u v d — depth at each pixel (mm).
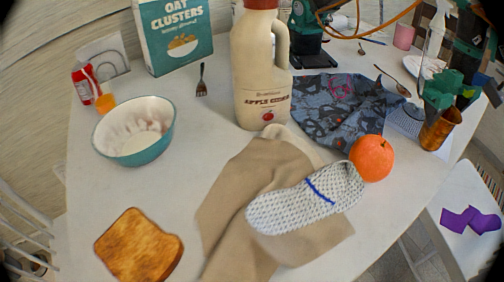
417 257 885
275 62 395
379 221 304
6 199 665
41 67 539
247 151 405
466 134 421
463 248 479
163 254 272
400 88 538
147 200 345
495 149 1124
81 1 501
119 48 593
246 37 321
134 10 485
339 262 269
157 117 436
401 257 904
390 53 714
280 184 344
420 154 387
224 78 581
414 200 320
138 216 311
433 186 334
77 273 249
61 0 457
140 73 634
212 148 418
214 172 381
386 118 461
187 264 276
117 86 594
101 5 539
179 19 546
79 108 536
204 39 635
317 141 407
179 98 529
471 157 1290
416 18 842
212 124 461
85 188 358
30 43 460
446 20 712
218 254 266
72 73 465
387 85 557
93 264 264
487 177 1132
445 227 544
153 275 251
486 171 1177
